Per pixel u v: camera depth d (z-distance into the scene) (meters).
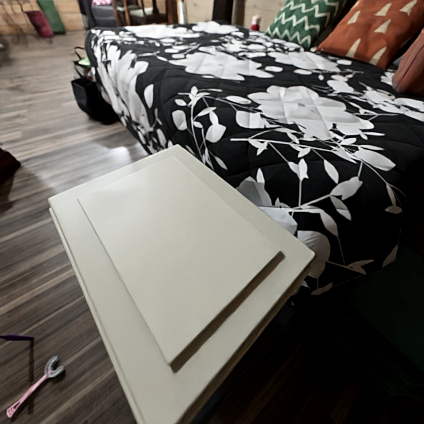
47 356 0.633
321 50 1.052
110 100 1.450
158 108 0.716
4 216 0.975
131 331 0.228
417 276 0.549
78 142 1.415
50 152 1.325
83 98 1.491
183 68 0.791
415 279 0.542
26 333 0.670
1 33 3.370
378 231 0.343
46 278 0.790
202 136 0.565
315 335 0.703
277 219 0.446
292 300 0.458
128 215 0.327
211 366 0.210
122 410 0.562
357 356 0.566
